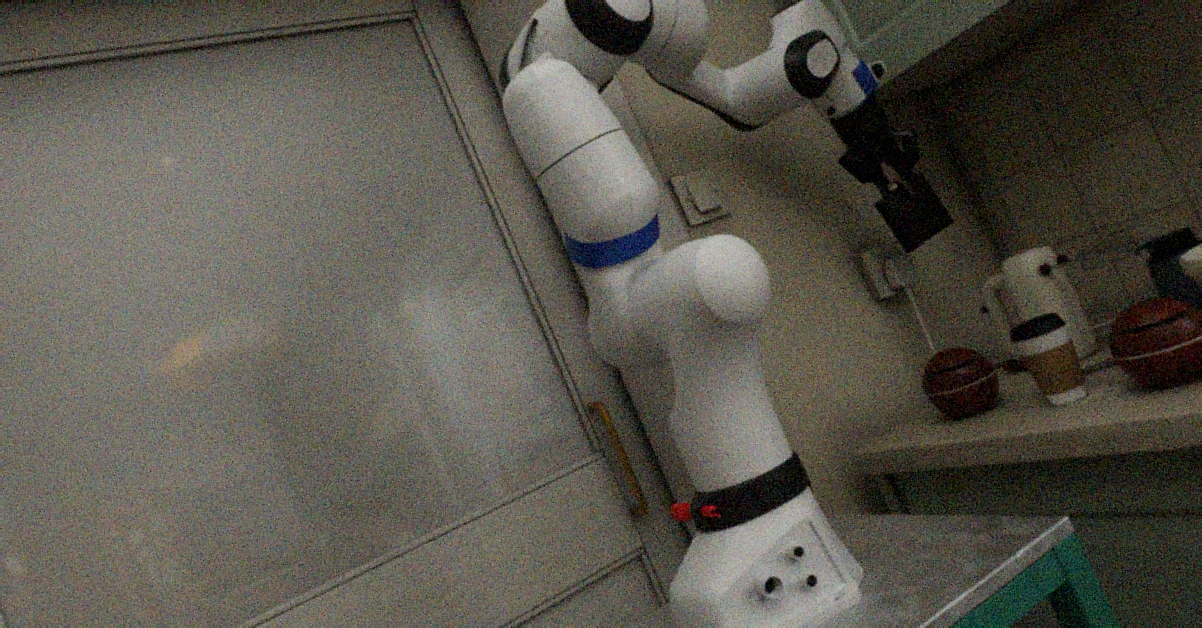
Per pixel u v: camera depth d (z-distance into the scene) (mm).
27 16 1168
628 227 819
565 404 1397
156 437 1115
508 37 1359
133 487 1088
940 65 1325
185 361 1155
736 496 783
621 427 1415
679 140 1284
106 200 1165
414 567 1203
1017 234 1521
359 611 1155
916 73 1309
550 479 1336
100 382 1103
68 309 1108
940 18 1182
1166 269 1092
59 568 1030
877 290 1366
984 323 1488
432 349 1319
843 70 1165
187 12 1271
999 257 1556
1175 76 1220
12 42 1150
